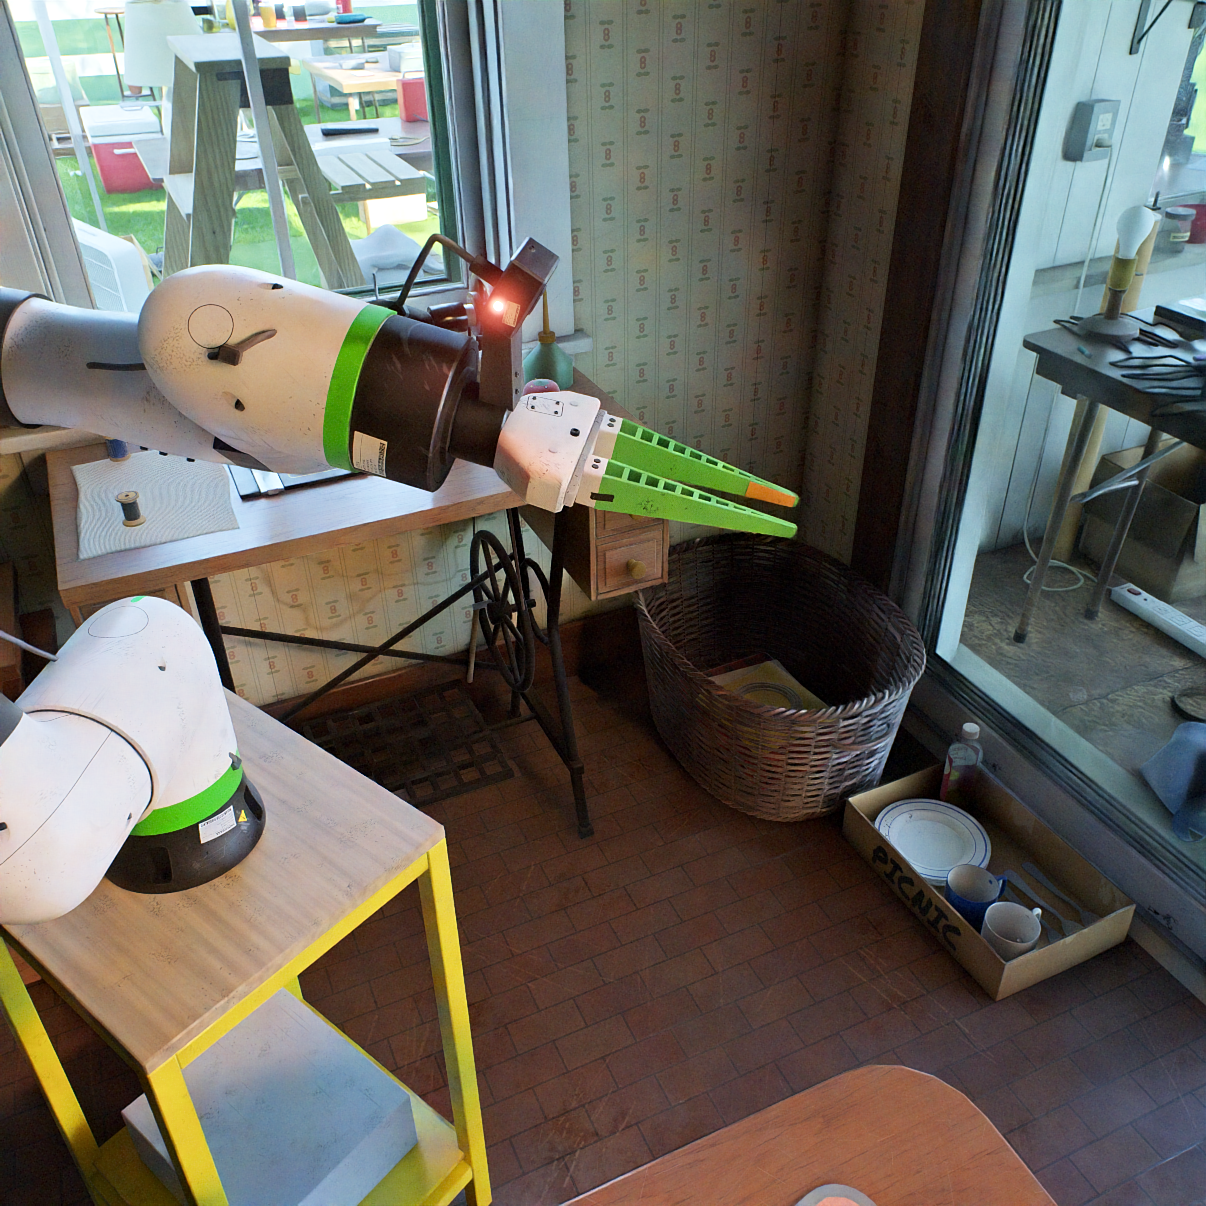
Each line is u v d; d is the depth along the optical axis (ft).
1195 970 5.775
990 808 6.692
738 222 6.775
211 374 2.119
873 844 6.335
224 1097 4.420
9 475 5.745
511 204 6.090
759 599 7.935
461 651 7.519
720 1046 5.479
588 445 2.265
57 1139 5.171
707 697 6.434
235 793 3.433
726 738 6.500
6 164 5.075
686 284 6.838
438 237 2.026
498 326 2.061
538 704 6.942
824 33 6.403
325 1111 4.358
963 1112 2.531
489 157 6.106
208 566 4.677
